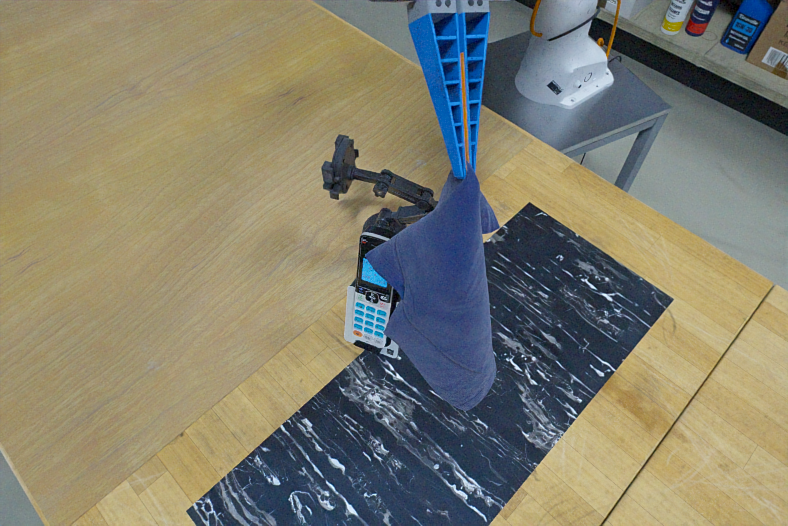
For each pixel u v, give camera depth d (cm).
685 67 224.2
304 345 76.9
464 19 36.8
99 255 85.3
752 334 77.3
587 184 93.0
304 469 67.5
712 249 85.4
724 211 191.6
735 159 205.3
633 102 123.3
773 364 74.8
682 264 83.9
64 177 94.4
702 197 195.1
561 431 69.8
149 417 71.1
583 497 65.6
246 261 84.5
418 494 65.8
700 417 70.8
